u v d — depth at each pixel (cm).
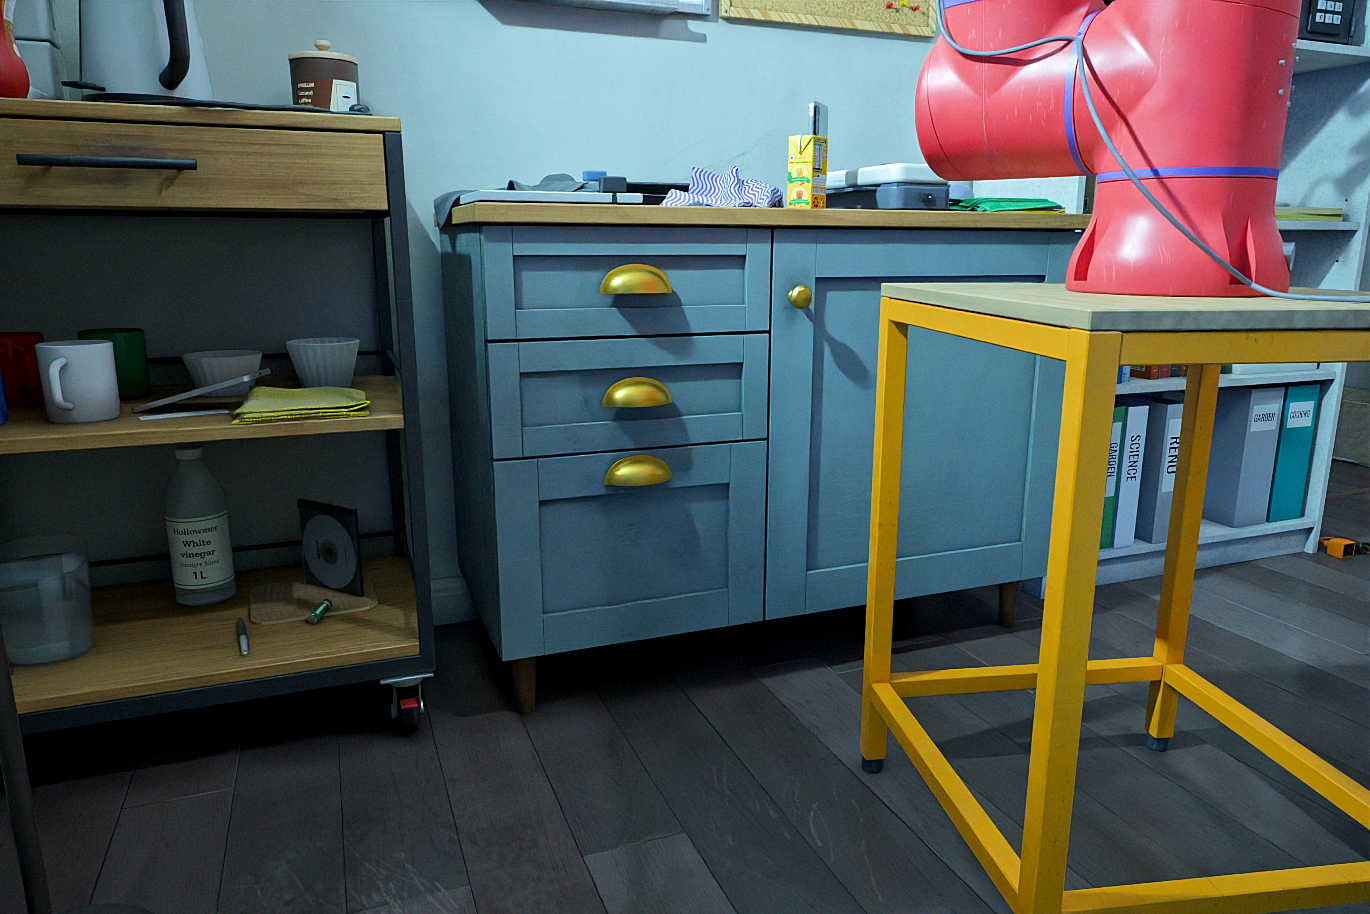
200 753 130.4
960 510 159.3
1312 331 72.1
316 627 135.5
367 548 167.8
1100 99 88.8
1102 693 148.9
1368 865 87.0
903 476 153.4
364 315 159.4
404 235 118.5
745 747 132.6
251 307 152.8
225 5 142.8
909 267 144.6
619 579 138.3
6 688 82.5
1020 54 93.1
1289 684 152.1
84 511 150.0
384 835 112.5
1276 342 71.7
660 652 163.2
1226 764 128.6
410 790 121.7
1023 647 165.8
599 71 165.3
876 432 117.1
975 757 130.2
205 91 126.2
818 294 140.6
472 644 166.1
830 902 101.5
